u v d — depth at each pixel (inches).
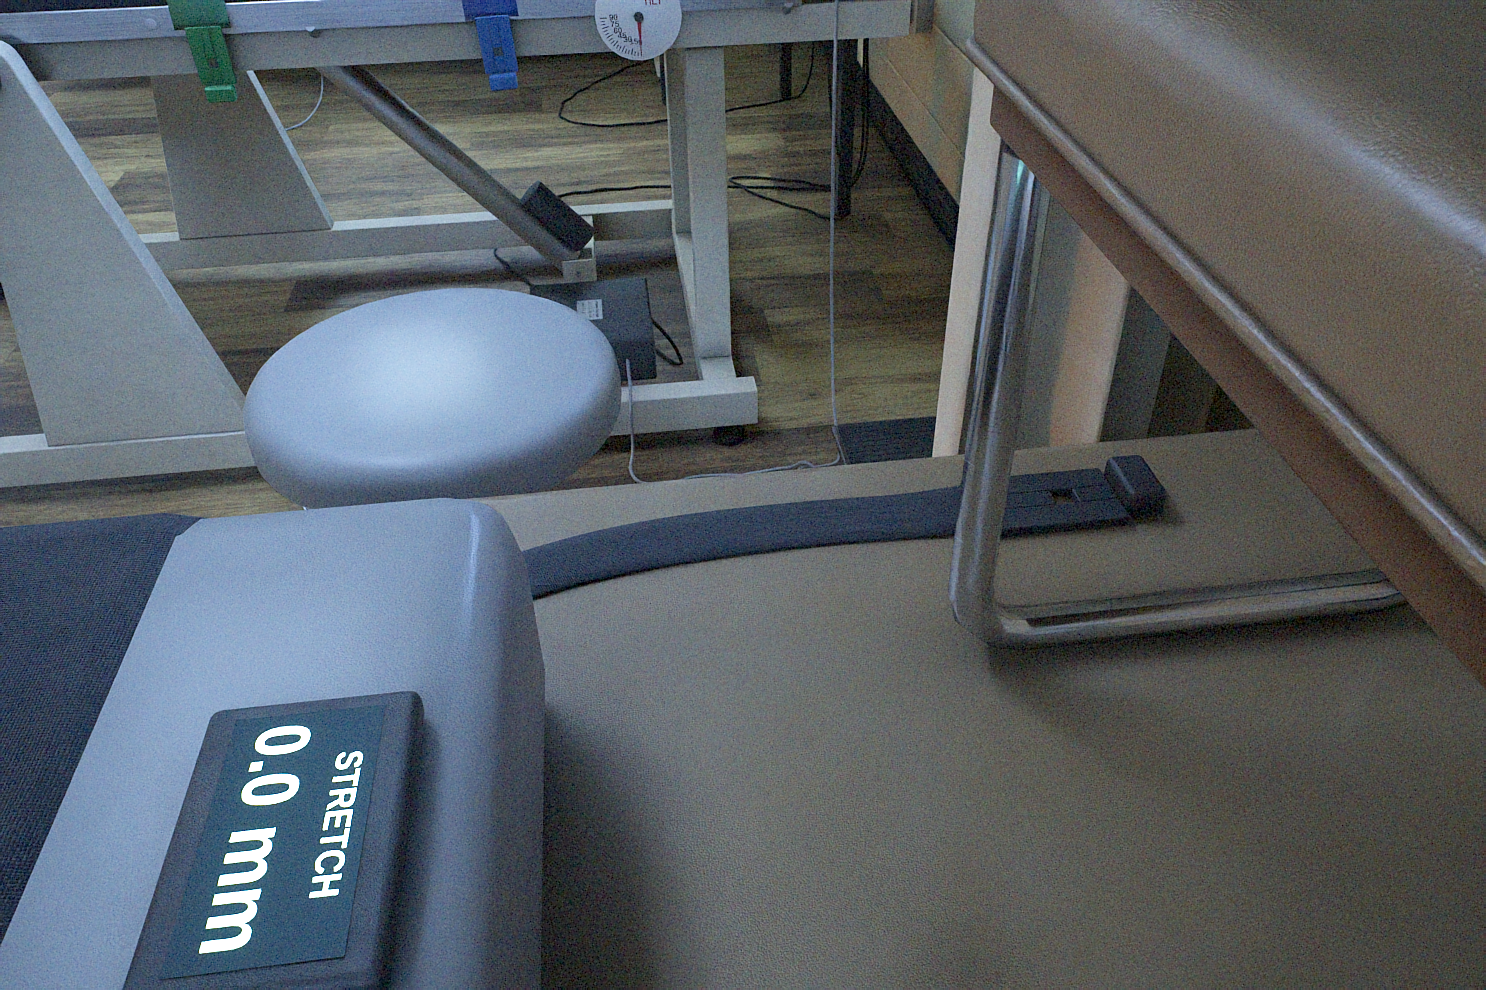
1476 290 6.99
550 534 24.99
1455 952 16.85
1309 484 9.56
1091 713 20.65
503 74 64.97
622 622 22.73
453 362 47.98
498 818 13.93
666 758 19.97
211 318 96.05
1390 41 9.50
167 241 98.34
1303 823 18.70
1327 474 9.30
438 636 15.57
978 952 16.96
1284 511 25.27
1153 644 22.03
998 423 18.29
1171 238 10.65
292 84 146.35
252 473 78.07
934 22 105.07
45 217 64.54
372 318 51.23
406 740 13.45
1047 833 18.61
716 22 65.93
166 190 118.64
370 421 44.45
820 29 66.94
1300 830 18.59
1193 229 10.17
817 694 21.12
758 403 84.23
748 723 20.58
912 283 99.32
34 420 83.81
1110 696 20.98
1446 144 7.79
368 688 14.74
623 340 77.10
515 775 14.96
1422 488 7.53
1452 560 7.25
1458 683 21.11
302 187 97.22
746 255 104.27
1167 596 21.87
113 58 62.91
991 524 19.57
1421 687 21.04
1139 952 16.92
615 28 64.17
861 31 67.31
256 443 44.55
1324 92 8.82
